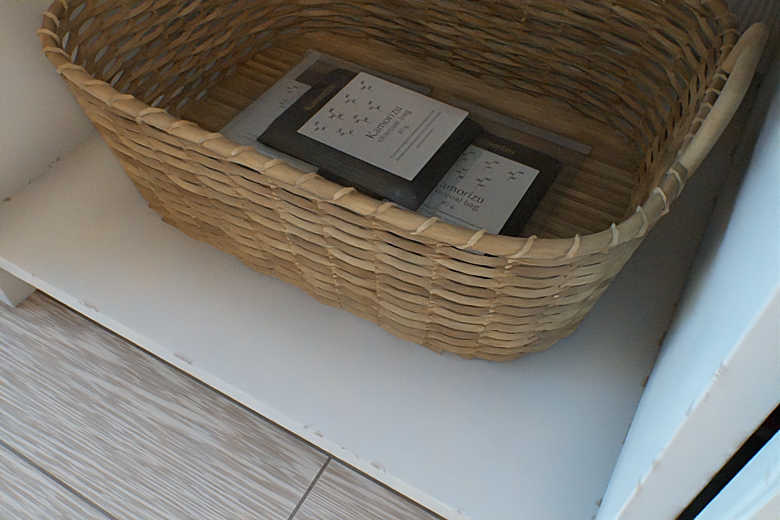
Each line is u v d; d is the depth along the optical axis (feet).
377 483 1.513
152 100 1.738
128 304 1.463
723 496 0.692
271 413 1.328
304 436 1.322
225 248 1.514
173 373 1.686
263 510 1.476
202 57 2.025
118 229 1.597
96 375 1.683
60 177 1.706
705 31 1.450
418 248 1.091
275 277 1.509
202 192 1.339
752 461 0.643
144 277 1.509
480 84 1.916
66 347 1.733
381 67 1.964
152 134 1.240
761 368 0.585
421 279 1.179
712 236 1.307
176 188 1.394
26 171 1.674
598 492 1.208
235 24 1.898
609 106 1.769
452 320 1.290
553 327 1.265
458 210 1.509
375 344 1.400
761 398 0.610
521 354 1.368
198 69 1.840
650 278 1.508
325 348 1.394
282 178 1.111
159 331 1.420
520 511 1.187
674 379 0.908
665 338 1.369
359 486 1.509
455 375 1.355
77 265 1.530
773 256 0.580
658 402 0.981
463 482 1.219
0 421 1.605
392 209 1.053
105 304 1.463
